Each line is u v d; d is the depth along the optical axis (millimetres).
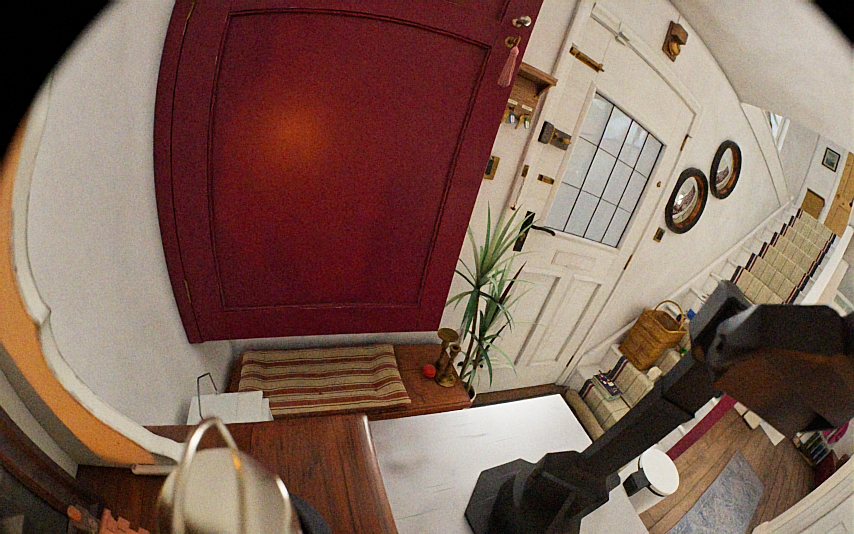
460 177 595
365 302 749
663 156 1025
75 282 156
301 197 505
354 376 1045
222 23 168
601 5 469
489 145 559
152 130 238
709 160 1112
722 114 884
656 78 723
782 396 98
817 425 87
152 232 352
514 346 1633
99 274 210
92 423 121
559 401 687
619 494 515
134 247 298
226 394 511
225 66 244
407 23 314
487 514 425
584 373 1970
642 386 1750
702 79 719
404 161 537
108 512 80
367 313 762
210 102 276
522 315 1482
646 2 433
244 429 274
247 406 534
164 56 147
